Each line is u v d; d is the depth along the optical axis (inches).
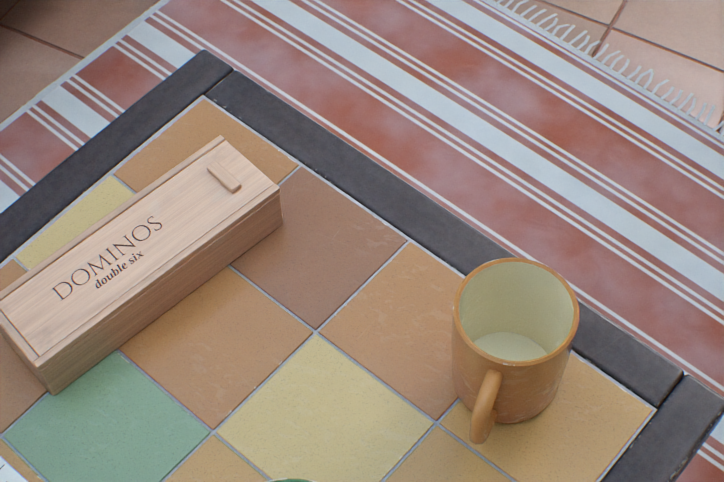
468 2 65.10
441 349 33.22
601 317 33.70
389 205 36.11
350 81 61.73
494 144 59.14
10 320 31.88
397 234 35.50
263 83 61.77
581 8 64.89
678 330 52.76
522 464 31.13
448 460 31.25
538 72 61.94
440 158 58.68
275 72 62.21
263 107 38.48
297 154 37.33
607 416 31.89
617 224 56.21
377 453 31.41
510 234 55.98
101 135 37.95
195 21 64.59
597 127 59.70
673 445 31.31
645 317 53.20
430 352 33.17
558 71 61.98
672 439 31.41
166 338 33.55
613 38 63.54
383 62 62.48
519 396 30.12
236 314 33.99
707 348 52.18
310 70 62.24
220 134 37.87
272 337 33.53
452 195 57.36
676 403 32.04
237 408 32.30
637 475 30.83
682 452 31.17
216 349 33.33
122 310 32.31
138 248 33.20
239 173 34.67
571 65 62.25
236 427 31.91
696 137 59.32
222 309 34.09
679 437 31.44
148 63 62.83
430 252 35.17
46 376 31.56
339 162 37.10
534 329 32.62
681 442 31.35
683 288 54.05
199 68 39.55
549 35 63.59
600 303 53.69
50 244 35.50
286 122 38.09
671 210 56.63
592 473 30.92
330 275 34.70
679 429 31.58
